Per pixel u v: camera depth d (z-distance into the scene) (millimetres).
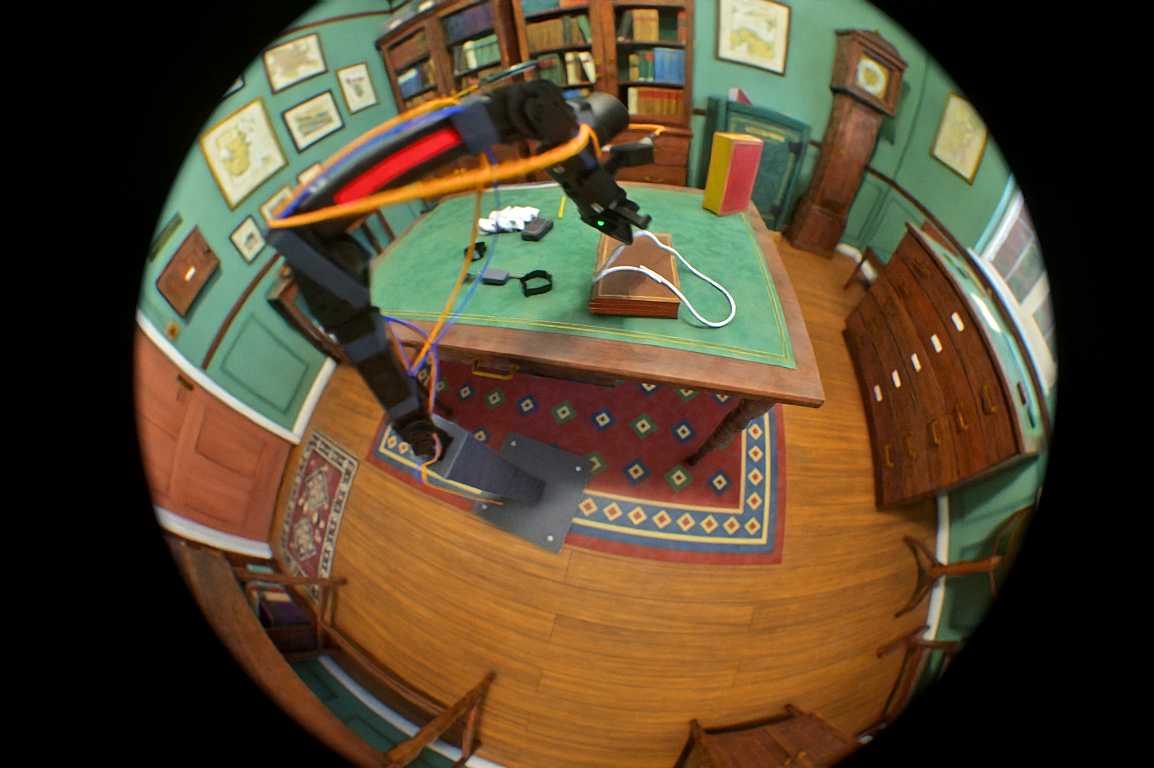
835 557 721
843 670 358
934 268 500
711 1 499
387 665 524
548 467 1069
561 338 463
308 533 843
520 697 538
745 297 491
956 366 417
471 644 672
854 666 342
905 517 691
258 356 830
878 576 587
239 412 698
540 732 423
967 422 334
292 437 1105
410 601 751
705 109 1302
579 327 472
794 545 801
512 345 463
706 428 1119
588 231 640
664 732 403
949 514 507
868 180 1159
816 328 1369
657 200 728
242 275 608
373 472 1078
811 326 1379
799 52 601
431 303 547
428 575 830
